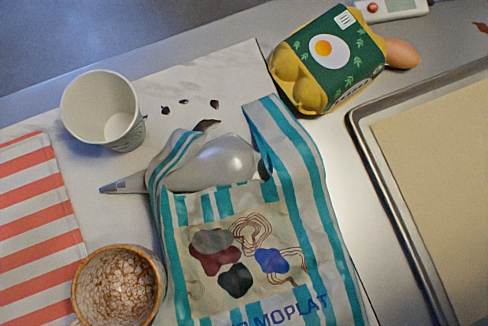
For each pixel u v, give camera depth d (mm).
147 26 1475
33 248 474
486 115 552
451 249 519
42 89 546
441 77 549
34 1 1482
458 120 549
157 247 482
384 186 531
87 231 483
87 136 431
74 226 480
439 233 523
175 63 557
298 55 489
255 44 530
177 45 561
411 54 528
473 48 573
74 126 411
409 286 514
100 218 486
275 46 565
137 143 478
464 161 539
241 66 524
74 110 420
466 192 533
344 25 497
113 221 486
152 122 508
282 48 500
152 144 503
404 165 536
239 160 461
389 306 510
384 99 541
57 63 1443
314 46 491
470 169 538
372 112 550
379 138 541
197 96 515
